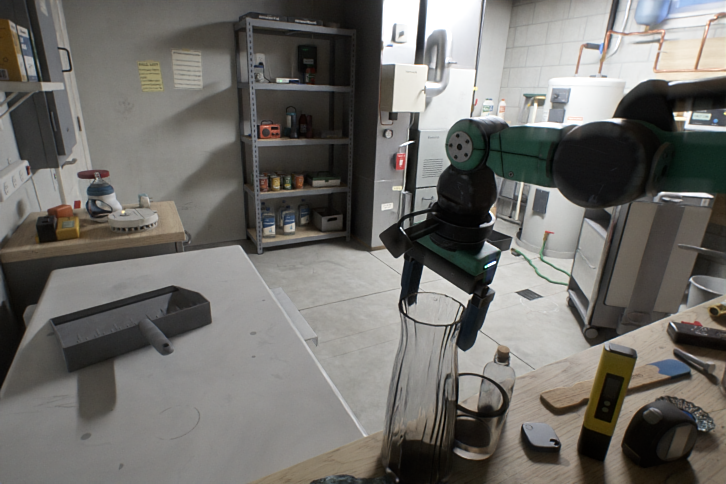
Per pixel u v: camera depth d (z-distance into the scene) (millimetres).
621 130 220
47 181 1614
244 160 3482
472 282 343
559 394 576
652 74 3198
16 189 1100
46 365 684
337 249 3531
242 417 590
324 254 3413
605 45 3131
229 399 623
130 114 3002
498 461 474
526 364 2094
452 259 353
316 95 3601
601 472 464
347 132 3591
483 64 4330
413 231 333
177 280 998
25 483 482
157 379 660
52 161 1337
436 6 3026
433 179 3460
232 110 3319
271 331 801
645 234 2001
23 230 1152
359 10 3150
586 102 3117
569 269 3279
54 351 720
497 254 348
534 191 3572
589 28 3584
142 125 3059
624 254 2053
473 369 2042
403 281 423
